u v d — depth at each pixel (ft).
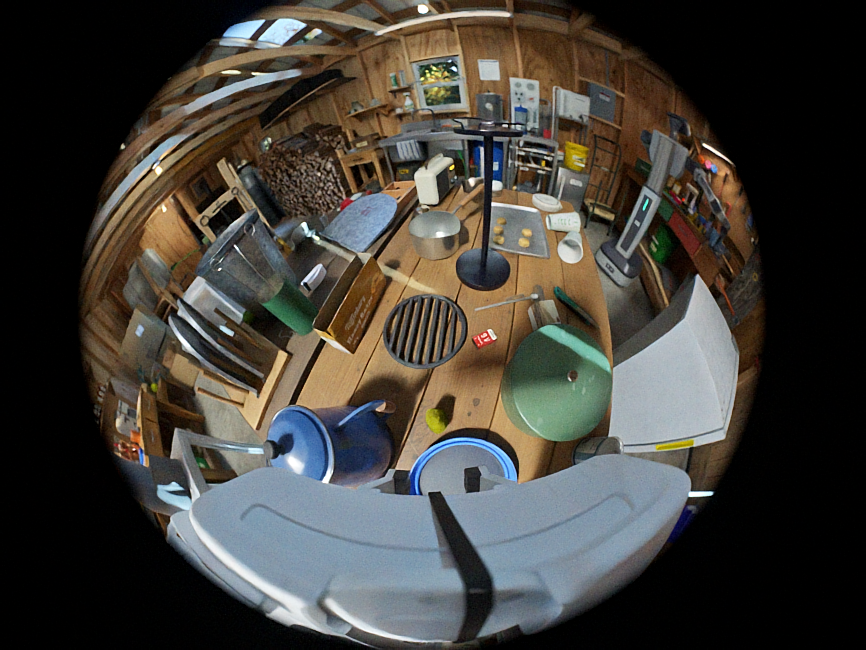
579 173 3.748
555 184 4.615
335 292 1.308
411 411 1.106
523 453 0.842
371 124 6.191
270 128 6.192
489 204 1.076
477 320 1.376
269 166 6.673
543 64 1.845
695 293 0.627
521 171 6.273
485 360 1.209
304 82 3.318
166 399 2.105
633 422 1.249
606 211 4.561
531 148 4.115
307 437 0.533
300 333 1.649
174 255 6.072
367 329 1.484
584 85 1.756
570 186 4.356
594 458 0.186
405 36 1.996
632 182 3.680
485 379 1.141
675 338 0.726
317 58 2.470
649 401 1.032
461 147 4.830
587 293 1.319
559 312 1.285
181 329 0.814
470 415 1.037
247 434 3.175
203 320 1.259
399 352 1.277
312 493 0.176
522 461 0.815
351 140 6.045
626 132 2.228
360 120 5.737
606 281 3.997
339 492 0.196
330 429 0.624
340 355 1.394
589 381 0.738
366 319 1.473
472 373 1.178
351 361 1.354
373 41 2.116
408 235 2.071
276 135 6.742
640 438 1.064
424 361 1.276
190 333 0.973
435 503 0.175
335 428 0.637
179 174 2.957
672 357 0.760
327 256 2.317
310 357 1.539
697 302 0.580
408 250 1.921
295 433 0.529
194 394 3.923
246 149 7.358
